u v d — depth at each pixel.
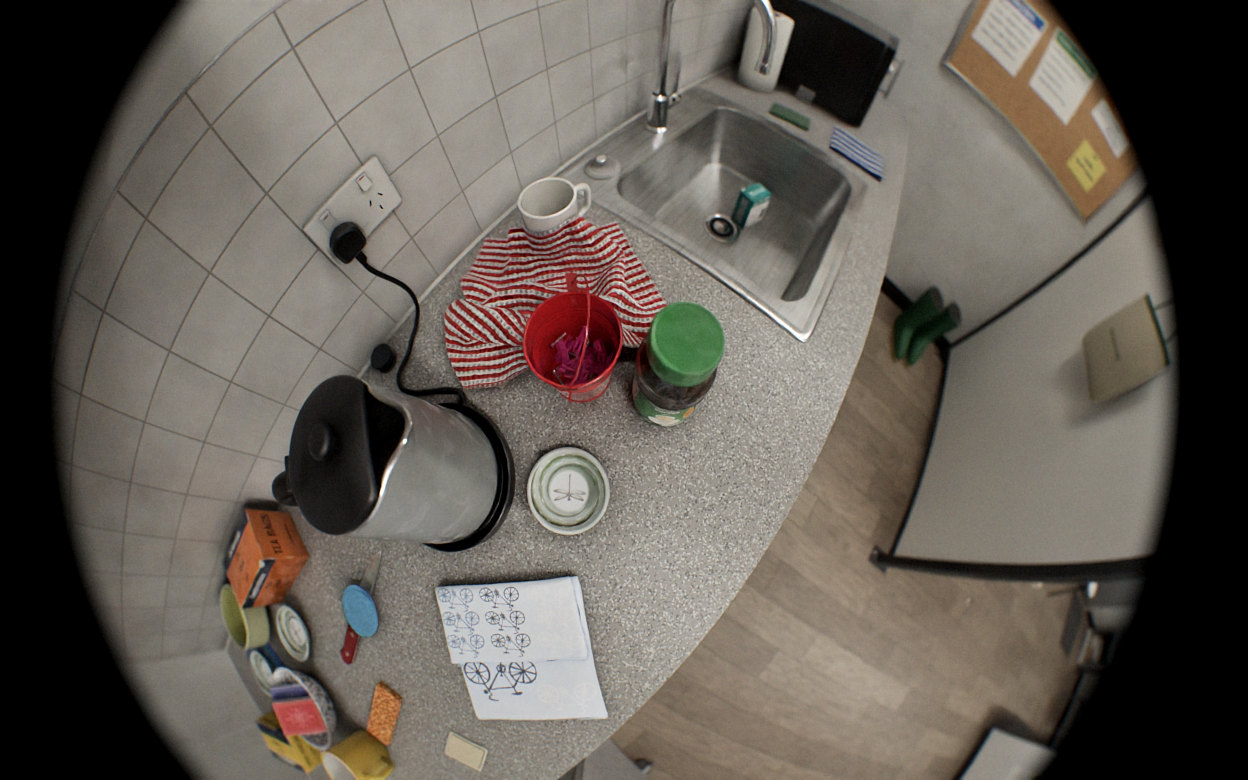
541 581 0.341
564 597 0.336
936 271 1.141
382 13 0.151
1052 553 0.279
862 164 0.580
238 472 0.270
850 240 0.504
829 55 0.522
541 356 0.390
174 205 0.087
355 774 0.166
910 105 0.708
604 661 0.325
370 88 0.207
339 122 0.205
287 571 0.309
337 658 0.299
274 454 0.330
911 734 0.712
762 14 0.272
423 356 0.446
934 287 1.128
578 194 0.530
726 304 0.462
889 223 0.530
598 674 0.319
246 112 0.110
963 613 0.921
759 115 0.626
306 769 0.160
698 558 0.363
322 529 0.170
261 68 0.095
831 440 1.280
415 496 0.222
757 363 0.435
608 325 0.379
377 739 0.252
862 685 0.902
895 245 1.258
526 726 0.291
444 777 0.245
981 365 0.974
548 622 0.328
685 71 0.611
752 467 0.394
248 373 0.249
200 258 0.138
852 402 1.328
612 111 0.546
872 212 0.537
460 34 0.236
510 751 0.275
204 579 0.211
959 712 0.664
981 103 0.442
